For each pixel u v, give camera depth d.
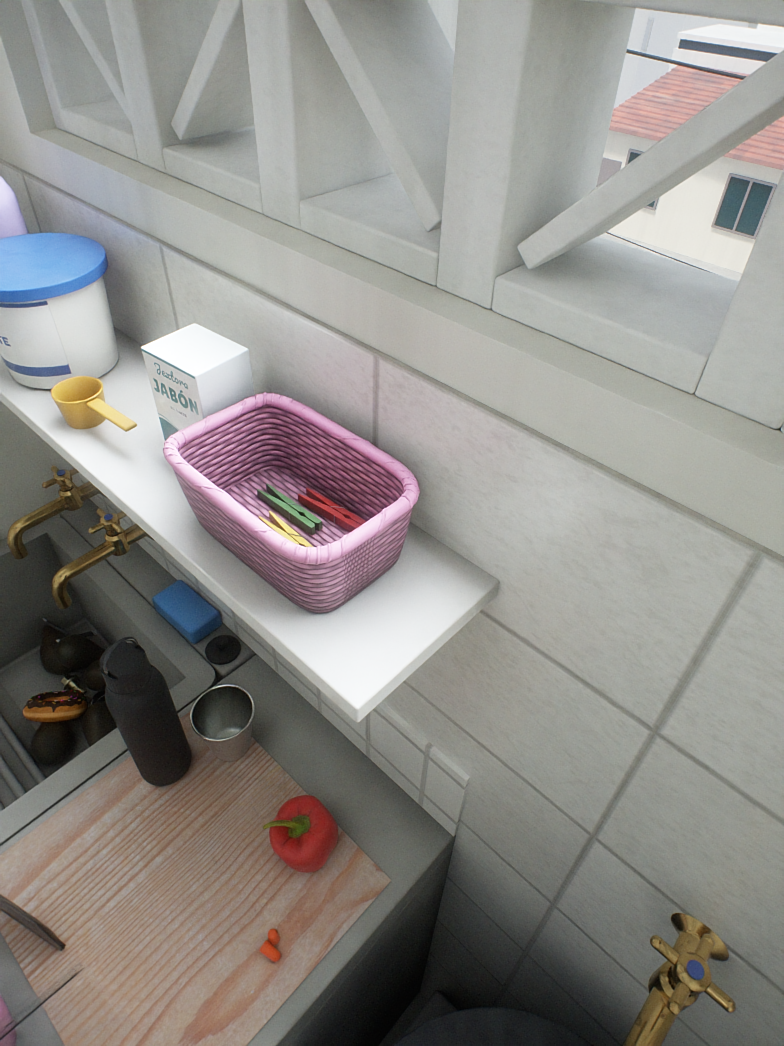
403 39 0.480
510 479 0.484
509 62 0.372
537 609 0.536
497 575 0.550
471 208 0.436
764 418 0.371
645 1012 0.558
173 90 0.627
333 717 0.971
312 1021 0.790
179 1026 0.722
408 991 1.322
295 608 0.524
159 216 0.650
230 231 0.581
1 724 1.213
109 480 0.628
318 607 0.510
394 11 0.480
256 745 0.959
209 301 0.653
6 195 0.742
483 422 0.475
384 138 0.469
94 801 0.894
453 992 1.282
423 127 0.476
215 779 0.921
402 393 0.520
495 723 0.671
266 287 0.585
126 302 0.784
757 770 0.456
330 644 0.500
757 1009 0.598
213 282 0.631
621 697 0.517
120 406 0.716
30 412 0.704
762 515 0.368
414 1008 1.446
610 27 0.410
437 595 0.538
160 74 0.611
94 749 0.949
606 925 0.718
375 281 0.497
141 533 1.118
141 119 0.643
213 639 1.085
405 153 0.463
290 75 0.489
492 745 0.697
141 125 0.648
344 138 0.551
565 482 0.449
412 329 0.485
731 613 0.408
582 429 0.424
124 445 0.668
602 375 0.409
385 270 0.512
